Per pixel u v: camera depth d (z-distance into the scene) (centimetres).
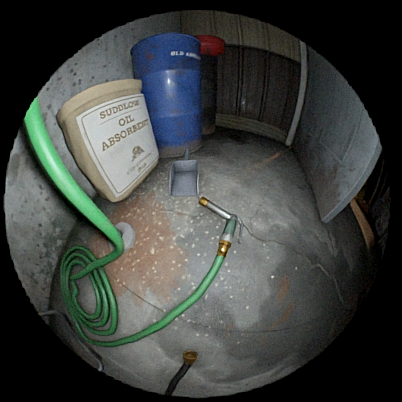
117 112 18.3
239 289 20.0
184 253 26.3
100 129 16.7
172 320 14.7
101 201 38.0
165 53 12.8
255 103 62.8
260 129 81.0
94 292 16.2
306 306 11.3
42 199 11.8
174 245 27.6
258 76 39.8
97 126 15.5
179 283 21.6
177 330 13.8
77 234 27.4
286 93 40.3
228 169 46.8
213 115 68.4
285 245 25.1
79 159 18.4
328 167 24.7
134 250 26.3
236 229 29.8
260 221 30.8
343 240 18.8
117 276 21.1
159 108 34.2
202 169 46.9
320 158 30.9
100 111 13.7
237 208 34.1
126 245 25.8
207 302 18.6
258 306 16.3
